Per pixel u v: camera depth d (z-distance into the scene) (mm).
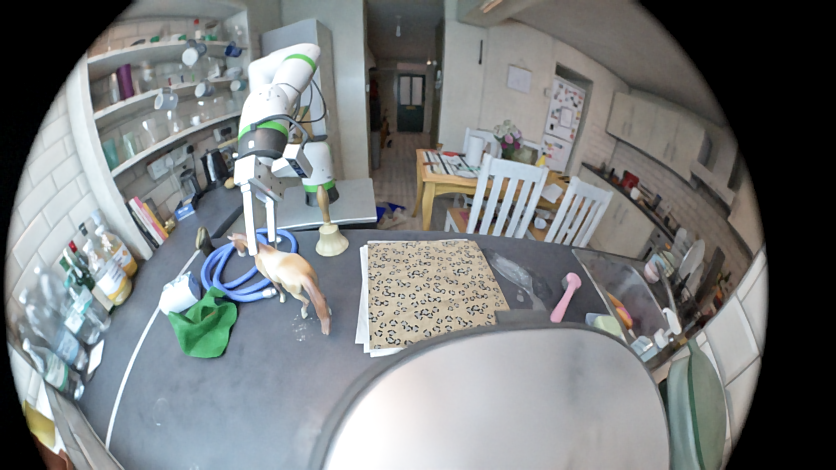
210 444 224
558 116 1667
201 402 267
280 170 334
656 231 1020
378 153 3239
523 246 535
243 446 234
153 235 564
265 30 894
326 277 458
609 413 70
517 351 104
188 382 286
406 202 2576
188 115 680
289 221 784
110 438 147
